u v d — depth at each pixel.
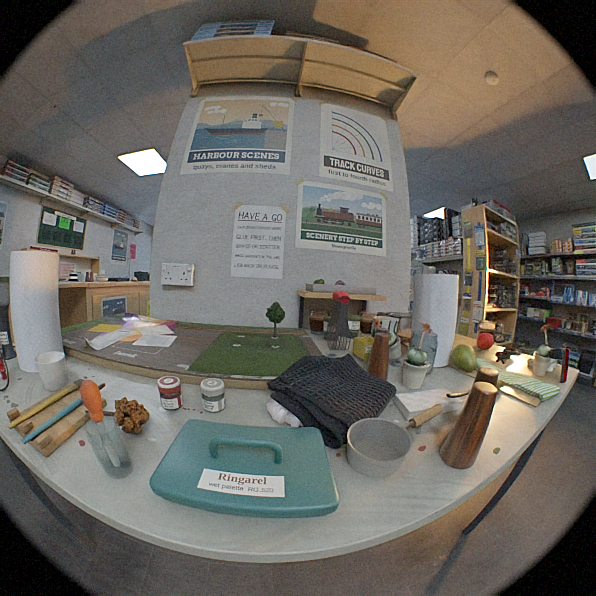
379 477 0.142
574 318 1.047
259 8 0.368
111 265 3.236
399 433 0.184
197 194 0.749
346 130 0.804
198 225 0.758
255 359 0.352
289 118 0.769
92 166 1.515
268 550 0.070
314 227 0.812
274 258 0.801
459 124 0.984
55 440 0.081
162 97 0.933
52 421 0.096
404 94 0.672
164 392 0.224
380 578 0.197
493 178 1.470
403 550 0.297
